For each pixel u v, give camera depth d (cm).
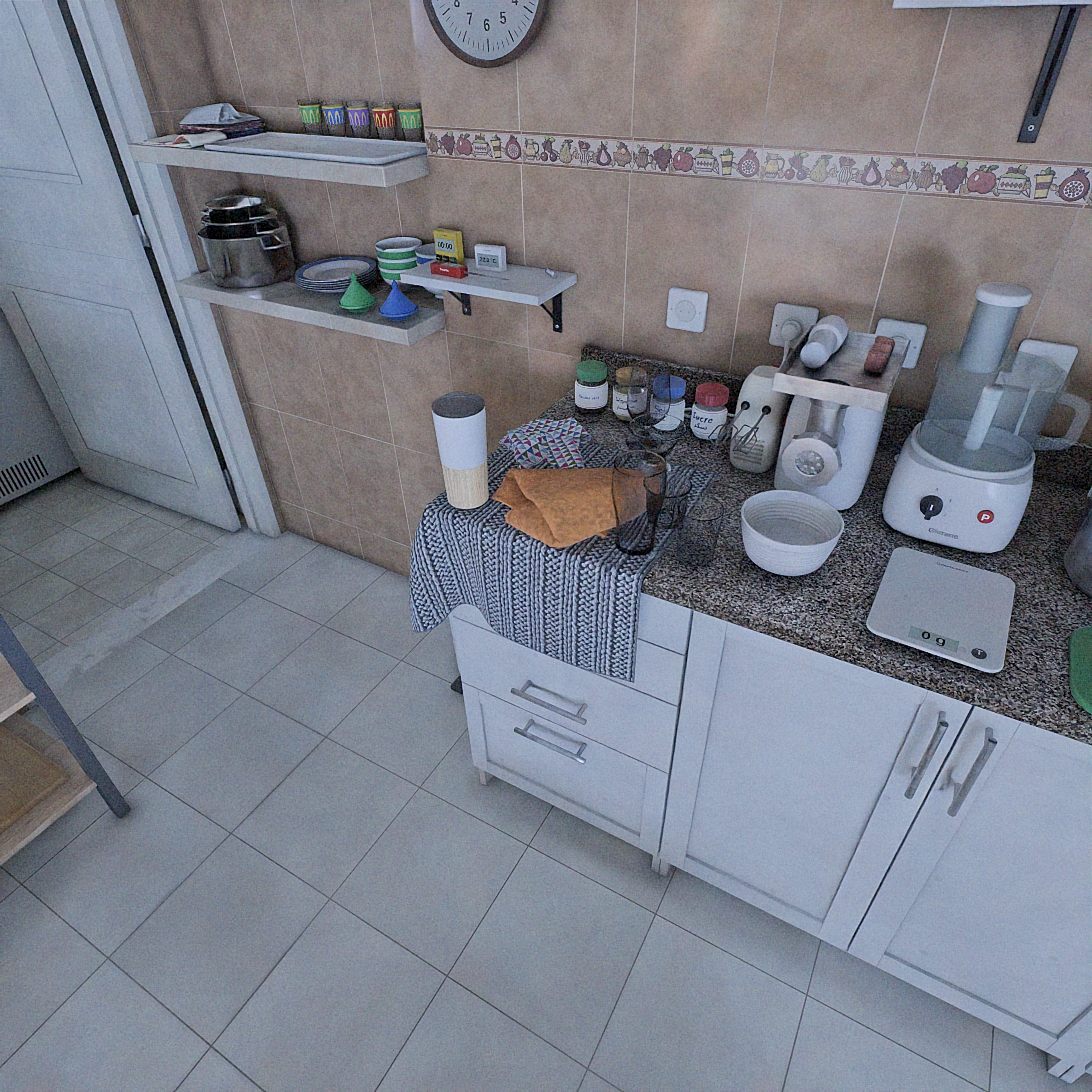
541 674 141.7
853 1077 132.6
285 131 195.4
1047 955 114.7
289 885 164.2
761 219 131.1
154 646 227.5
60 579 255.9
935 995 133.8
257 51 186.1
